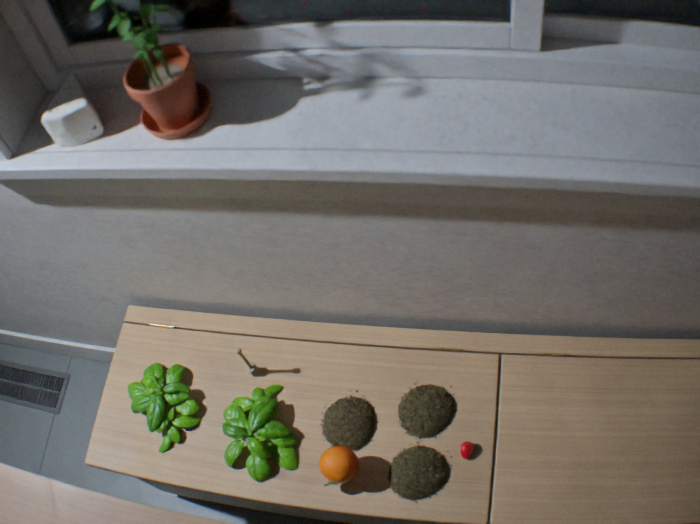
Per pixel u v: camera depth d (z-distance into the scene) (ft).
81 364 5.823
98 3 2.280
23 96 3.062
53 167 2.929
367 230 3.229
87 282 4.326
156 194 3.126
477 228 3.077
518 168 2.534
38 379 5.769
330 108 2.858
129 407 3.931
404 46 2.791
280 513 4.664
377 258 3.452
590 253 3.120
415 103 2.807
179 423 3.761
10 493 2.666
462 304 3.777
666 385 3.530
